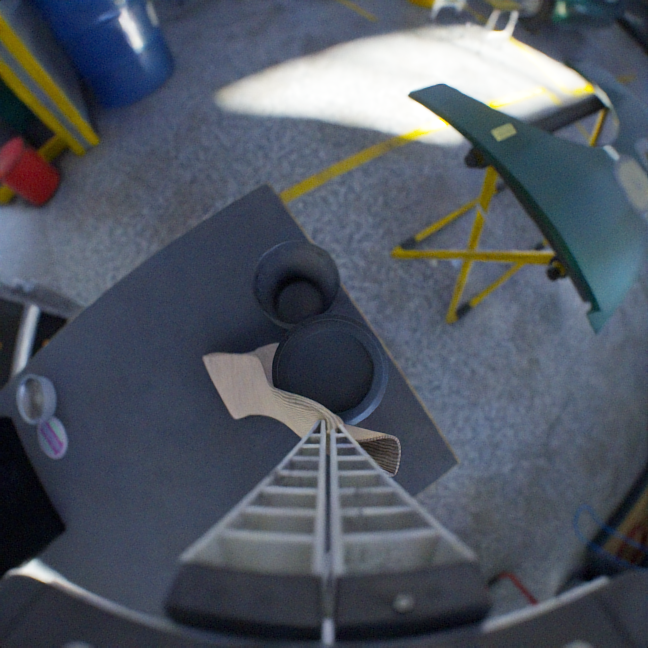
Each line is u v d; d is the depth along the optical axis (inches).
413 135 52.27
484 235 49.71
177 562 12.42
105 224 47.50
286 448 13.66
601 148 16.43
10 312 20.48
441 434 14.15
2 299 18.97
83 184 48.66
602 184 15.65
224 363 13.16
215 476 13.31
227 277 14.70
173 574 12.27
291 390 7.84
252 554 2.38
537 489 43.49
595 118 58.61
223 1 59.53
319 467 3.74
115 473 13.00
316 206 49.09
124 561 12.16
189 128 50.96
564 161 15.83
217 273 14.71
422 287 47.79
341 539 2.38
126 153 49.87
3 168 33.39
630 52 75.93
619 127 17.36
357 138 51.56
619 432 45.41
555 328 47.87
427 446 13.89
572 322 48.23
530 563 41.11
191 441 13.50
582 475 43.96
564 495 43.34
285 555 2.37
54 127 38.84
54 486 12.54
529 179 15.33
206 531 12.83
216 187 49.07
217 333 14.30
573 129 56.51
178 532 12.72
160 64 48.36
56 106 35.56
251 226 15.13
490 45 60.12
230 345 14.24
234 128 51.12
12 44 19.03
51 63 33.10
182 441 13.48
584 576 40.19
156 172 49.28
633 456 44.67
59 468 12.75
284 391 7.18
